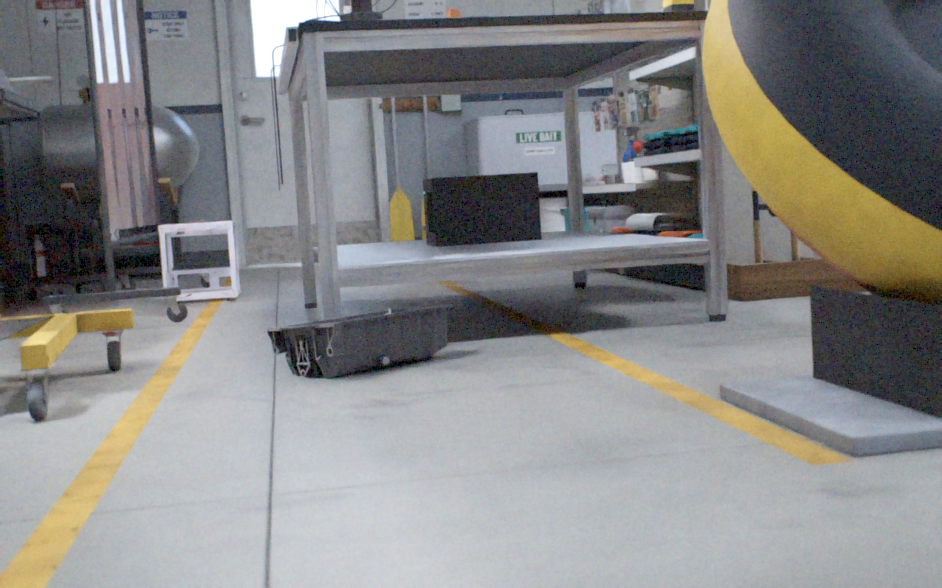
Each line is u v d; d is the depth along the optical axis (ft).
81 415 7.599
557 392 7.400
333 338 8.334
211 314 14.430
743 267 12.224
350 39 9.781
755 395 6.379
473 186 12.492
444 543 4.317
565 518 4.551
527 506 4.757
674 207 17.659
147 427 7.030
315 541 4.441
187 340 11.661
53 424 7.326
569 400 7.094
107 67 14.649
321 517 4.776
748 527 4.291
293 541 4.458
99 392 8.552
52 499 5.358
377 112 25.005
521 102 25.705
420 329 9.074
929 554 3.872
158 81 24.246
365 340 8.669
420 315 9.072
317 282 19.221
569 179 15.074
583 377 7.927
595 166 24.167
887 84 6.039
